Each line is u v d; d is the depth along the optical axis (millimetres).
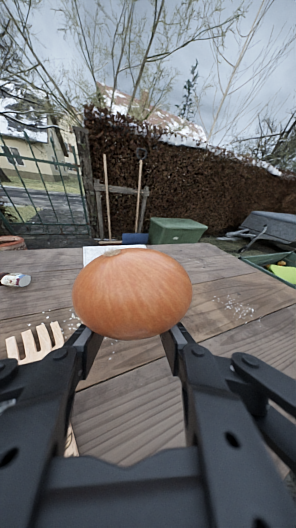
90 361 64
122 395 186
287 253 1444
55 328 244
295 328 327
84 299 55
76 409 169
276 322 336
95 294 53
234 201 2657
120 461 142
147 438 157
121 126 1309
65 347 55
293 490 476
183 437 161
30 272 378
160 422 169
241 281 480
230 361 55
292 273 1255
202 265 547
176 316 58
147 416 172
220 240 2971
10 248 1263
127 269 55
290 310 381
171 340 67
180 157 1731
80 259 469
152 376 209
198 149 1704
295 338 302
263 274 548
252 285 467
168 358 70
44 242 1838
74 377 50
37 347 222
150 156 1595
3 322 250
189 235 2009
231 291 422
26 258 433
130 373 208
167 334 75
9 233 1723
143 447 151
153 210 2302
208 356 52
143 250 70
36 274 374
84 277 60
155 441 156
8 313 266
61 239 1984
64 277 378
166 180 1892
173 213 2567
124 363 219
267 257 1341
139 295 50
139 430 161
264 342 284
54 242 1876
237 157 1967
